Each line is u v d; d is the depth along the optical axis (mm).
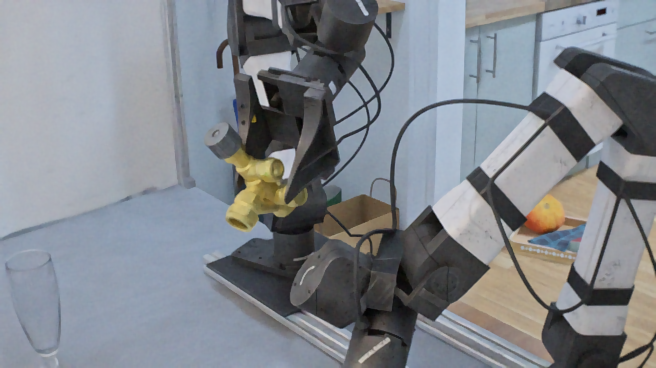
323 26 884
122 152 1562
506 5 2958
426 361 1076
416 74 2444
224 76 2945
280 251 1216
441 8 2324
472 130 3024
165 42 1529
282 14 978
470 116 2992
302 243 1206
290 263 1217
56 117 1441
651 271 2907
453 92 2466
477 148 3076
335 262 734
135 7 1485
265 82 899
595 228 777
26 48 1369
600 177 773
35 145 1437
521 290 2831
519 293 2813
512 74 3089
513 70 3087
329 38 886
